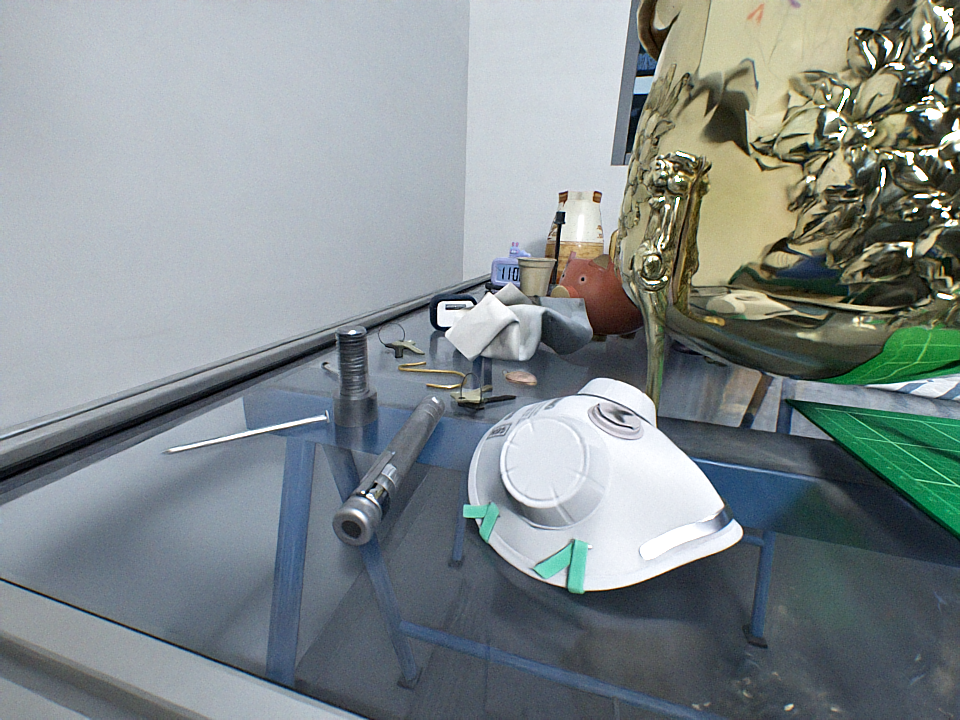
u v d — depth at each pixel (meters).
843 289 0.164
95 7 0.335
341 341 0.241
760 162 0.175
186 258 0.436
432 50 0.992
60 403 0.342
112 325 0.373
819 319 0.173
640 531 0.142
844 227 0.159
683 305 0.218
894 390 0.354
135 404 0.248
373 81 0.752
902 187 0.148
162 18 0.386
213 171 0.455
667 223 0.204
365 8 0.702
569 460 0.140
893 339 0.165
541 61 1.209
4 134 0.291
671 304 0.224
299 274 0.614
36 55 0.303
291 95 0.557
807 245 0.167
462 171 1.327
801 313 0.176
